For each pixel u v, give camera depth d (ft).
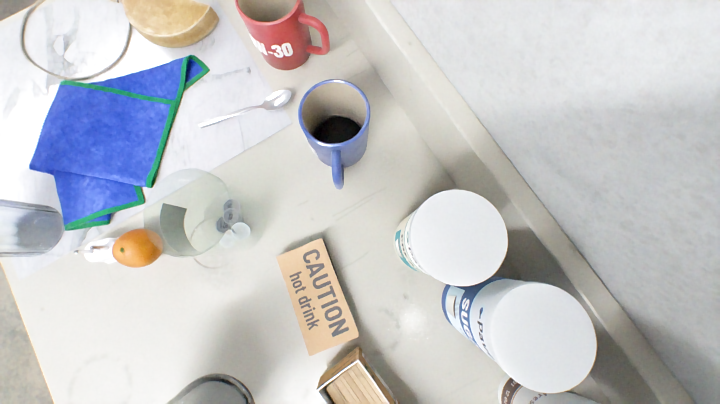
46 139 1.338
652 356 0.889
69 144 1.329
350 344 1.224
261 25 1.148
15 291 1.300
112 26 1.518
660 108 0.540
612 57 0.563
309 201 1.335
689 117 0.510
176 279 1.290
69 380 1.230
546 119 0.780
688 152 0.539
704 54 0.452
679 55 0.477
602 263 0.890
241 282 1.280
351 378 1.130
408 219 0.975
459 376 1.191
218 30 1.498
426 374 1.196
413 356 1.209
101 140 1.336
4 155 1.409
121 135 1.366
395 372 1.200
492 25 0.770
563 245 0.952
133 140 1.379
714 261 0.604
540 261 1.032
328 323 1.183
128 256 1.159
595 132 0.677
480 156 1.014
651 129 0.571
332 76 1.441
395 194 1.330
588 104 0.655
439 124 1.142
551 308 0.757
